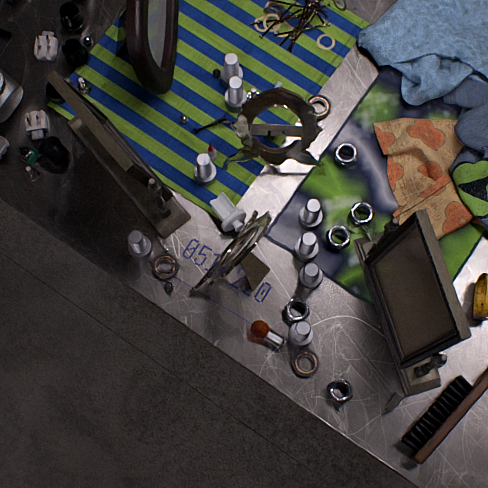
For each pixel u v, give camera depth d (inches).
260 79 48.39
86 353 80.33
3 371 79.98
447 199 45.68
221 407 79.08
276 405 79.05
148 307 81.34
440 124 47.59
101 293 81.69
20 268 82.34
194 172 46.24
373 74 48.50
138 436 78.47
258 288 45.58
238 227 45.31
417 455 42.40
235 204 46.63
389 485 77.28
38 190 46.98
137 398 79.29
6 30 44.91
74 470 77.78
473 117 46.11
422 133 46.96
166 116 47.89
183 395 79.33
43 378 79.79
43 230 83.23
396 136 46.95
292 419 78.74
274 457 77.93
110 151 38.59
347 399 43.43
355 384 44.33
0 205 83.87
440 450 43.50
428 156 46.20
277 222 46.38
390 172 46.90
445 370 44.47
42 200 46.84
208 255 46.03
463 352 44.69
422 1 48.29
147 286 45.65
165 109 47.99
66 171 47.23
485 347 44.75
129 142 47.54
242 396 79.27
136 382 79.65
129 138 47.59
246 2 49.56
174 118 47.86
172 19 48.16
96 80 48.45
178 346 80.43
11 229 83.28
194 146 47.45
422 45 47.10
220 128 47.70
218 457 77.97
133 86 48.34
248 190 46.90
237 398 79.23
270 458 77.92
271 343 44.87
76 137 47.71
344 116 47.90
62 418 78.90
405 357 43.22
